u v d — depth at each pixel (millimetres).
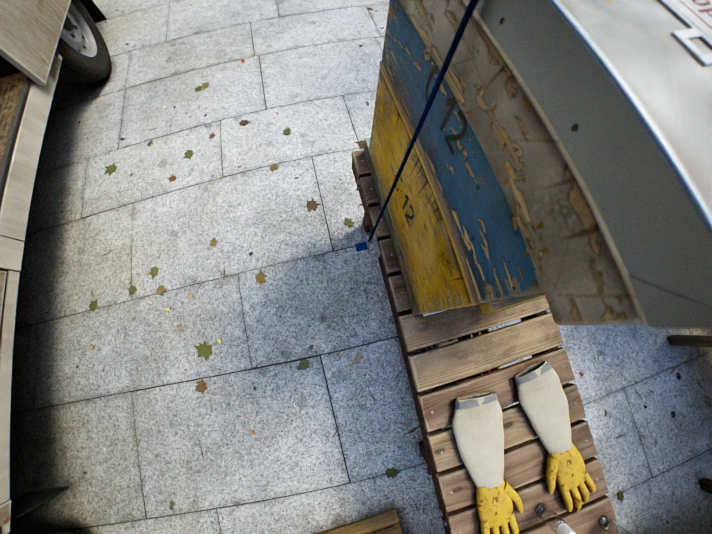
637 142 86
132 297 1023
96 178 1168
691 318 81
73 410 905
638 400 931
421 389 561
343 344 990
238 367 964
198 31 1446
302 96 1286
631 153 89
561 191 129
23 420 888
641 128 84
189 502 839
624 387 944
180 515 826
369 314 1017
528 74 125
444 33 185
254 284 1041
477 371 570
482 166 222
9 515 561
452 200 296
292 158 1186
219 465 875
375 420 924
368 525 796
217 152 1197
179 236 1090
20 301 1011
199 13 1498
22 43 790
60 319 994
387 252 635
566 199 127
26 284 1031
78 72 1142
